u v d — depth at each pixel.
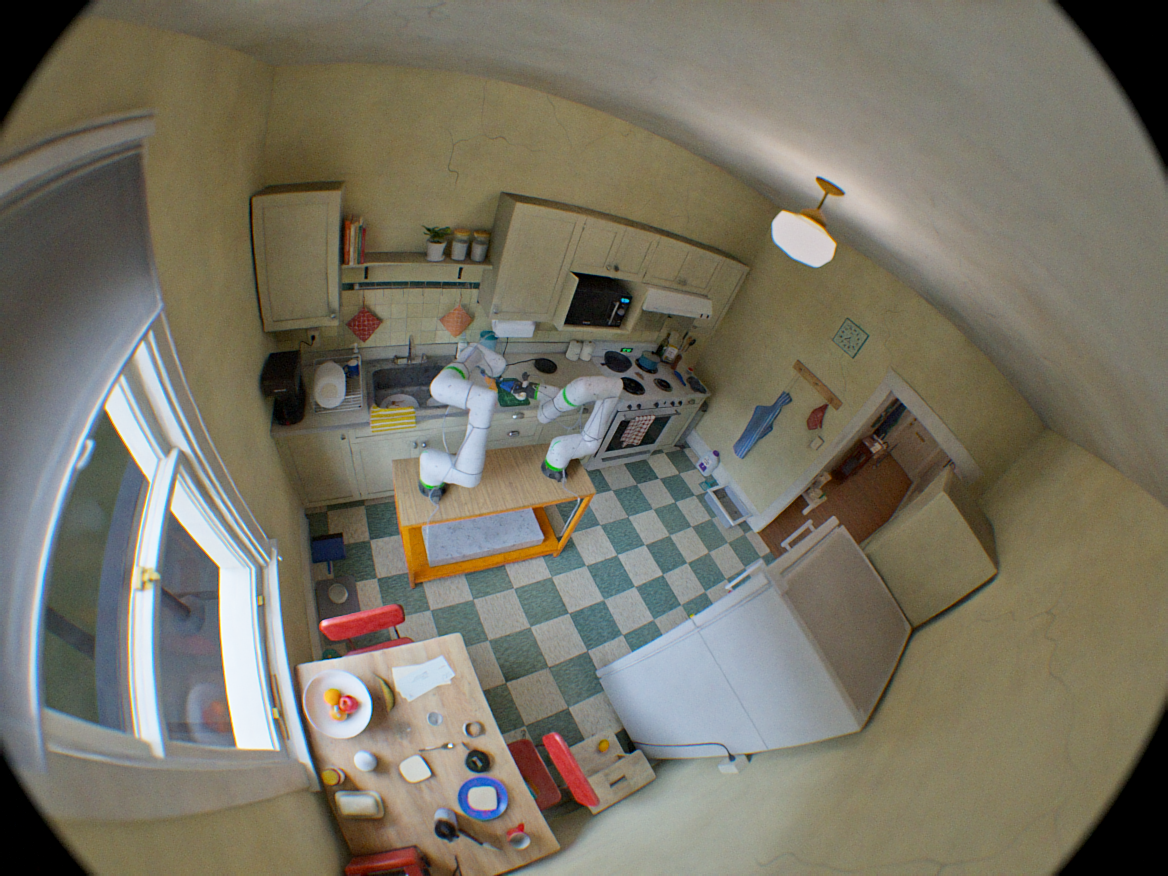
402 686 1.217
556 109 1.591
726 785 0.962
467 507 1.829
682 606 2.735
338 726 0.970
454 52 0.822
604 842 0.880
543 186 1.962
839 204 1.147
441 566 2.259
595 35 0.502
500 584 2.455
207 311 0.830
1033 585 0.481
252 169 0.965
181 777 0.208
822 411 2.797
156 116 0.228
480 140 1.588
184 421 0.683
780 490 3.310
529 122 1.605
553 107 1.575
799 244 1.046
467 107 1.407
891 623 1.042
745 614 1.138
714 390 3.916
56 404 0.161
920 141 0.280
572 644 2.288
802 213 1.042
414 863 0.599
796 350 2.988
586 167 1.959
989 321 0.815
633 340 3.380
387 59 0.926
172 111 0.275
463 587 2.350
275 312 1.495
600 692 2.084
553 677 2.084
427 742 1.085
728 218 2.687
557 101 1.552
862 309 2.354
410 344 2.300
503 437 2.654
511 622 2.280
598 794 1.268
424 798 0.904
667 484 3.703
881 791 0.398
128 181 0.224
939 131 0.216
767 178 1.609
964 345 1.639
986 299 0.658
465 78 1.269
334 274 1.539
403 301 2.137
